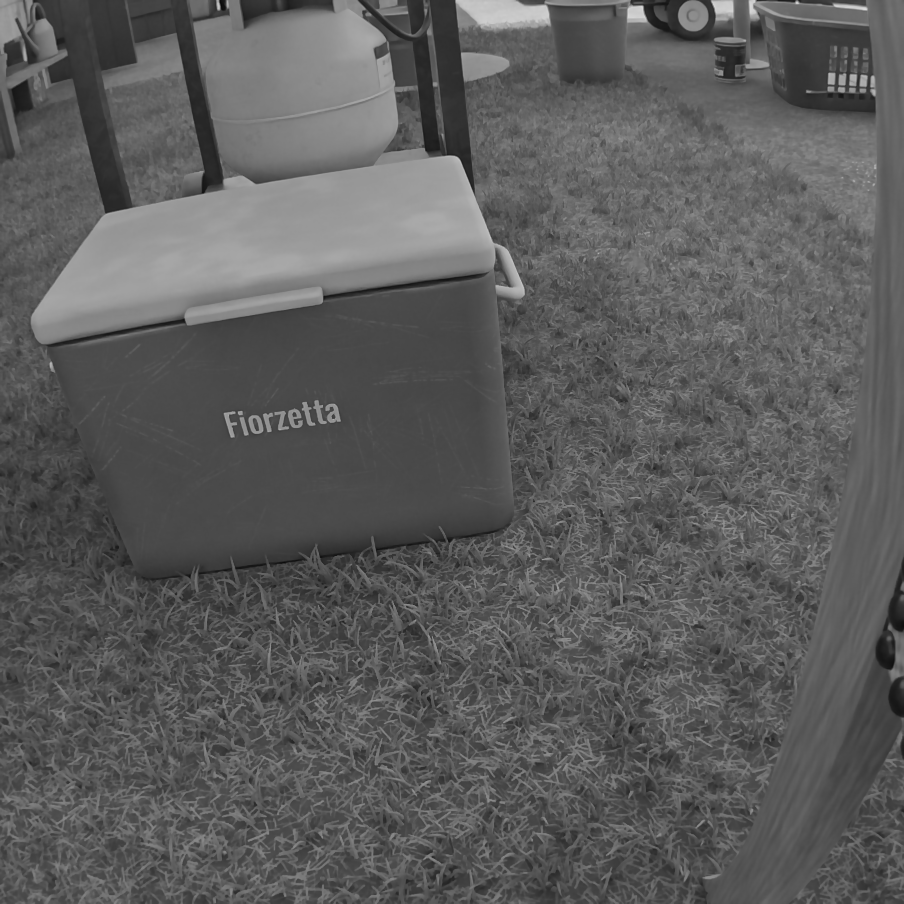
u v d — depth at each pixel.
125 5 4.180
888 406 0.223
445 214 0.779
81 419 0.774
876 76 0.188
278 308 0.716
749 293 1.278
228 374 0.764
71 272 0.779
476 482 0.866
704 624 0.773
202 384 0.766
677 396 1.074
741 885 0.452
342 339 0.758
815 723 0.315
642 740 0.676
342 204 0.834
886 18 0.172
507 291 0.831
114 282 0.739
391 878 0.585
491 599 0.830
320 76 1.217
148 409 0.774
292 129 1.254
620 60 2.579
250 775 0.681
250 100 1.232
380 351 0.769
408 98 2.597
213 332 0.738
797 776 0.342
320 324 0.747
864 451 0.245
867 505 0.247
